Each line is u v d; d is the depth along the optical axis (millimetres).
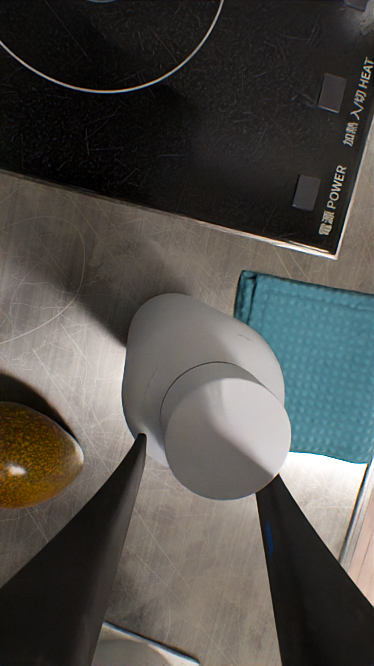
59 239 327
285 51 323
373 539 1395
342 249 356
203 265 343
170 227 336
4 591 86
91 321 339
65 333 338
